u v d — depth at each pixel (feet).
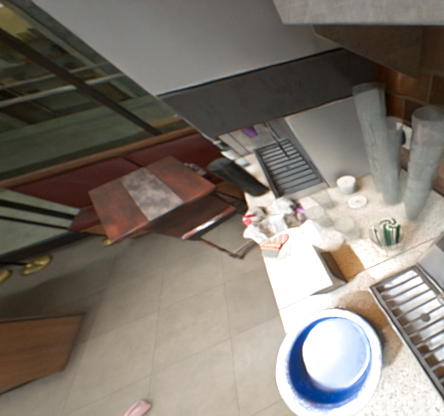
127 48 0.815
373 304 1.427
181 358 3.792
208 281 4.831
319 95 1.324
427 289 1.423
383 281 1.506
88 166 4.651
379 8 0.403
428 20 0.336
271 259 1.806
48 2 0.662
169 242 5.907
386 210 2.001
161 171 3.882
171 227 3.409
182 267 5.224
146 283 5.050
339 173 2.169
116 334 4.282
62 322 4.337
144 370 3.745
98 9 0.712
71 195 4.978
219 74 1.011
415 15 0.349
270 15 0.906
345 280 1.515
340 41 0.920
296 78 1.177
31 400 3.681
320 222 2.020
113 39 0.781
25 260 6.283
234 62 0.995
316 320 1.151
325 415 0.876
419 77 1.330
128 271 5.393
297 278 1.645
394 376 1.150
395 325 1.252
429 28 1.055
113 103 4.104
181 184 3.455
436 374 1.107
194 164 5.319
